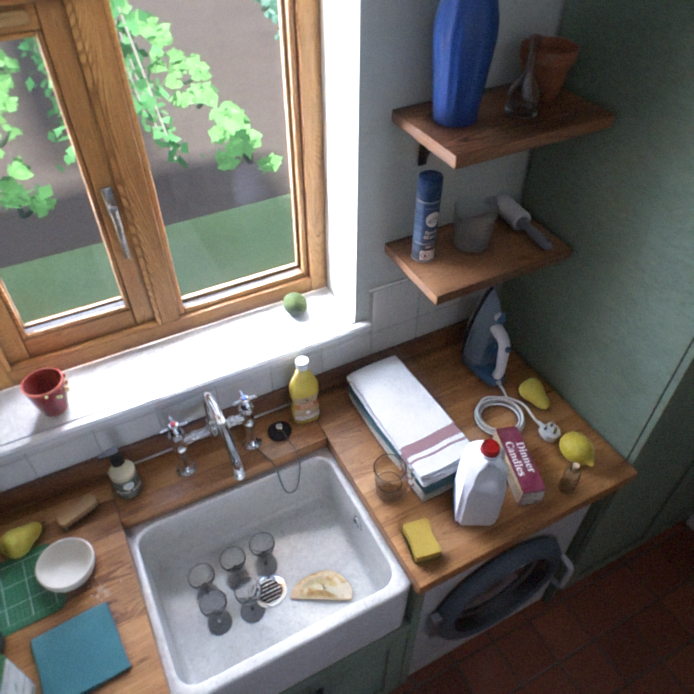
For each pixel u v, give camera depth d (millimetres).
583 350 1616
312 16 1266
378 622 1448
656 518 2102
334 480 1655
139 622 1303
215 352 1582
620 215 1363
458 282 1415
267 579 1610
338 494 1663
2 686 1073
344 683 1650
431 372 1826
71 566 1385
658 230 1287
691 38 1094
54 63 1117
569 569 1812
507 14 1281
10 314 1392
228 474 1569
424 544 1399
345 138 1353
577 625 2184
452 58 1126
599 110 1287
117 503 1508
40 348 1479
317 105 1398
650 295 1361
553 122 1245
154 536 1537
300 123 1424
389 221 1495
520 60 1372
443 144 1175
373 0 1128
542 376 1814
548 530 1749
